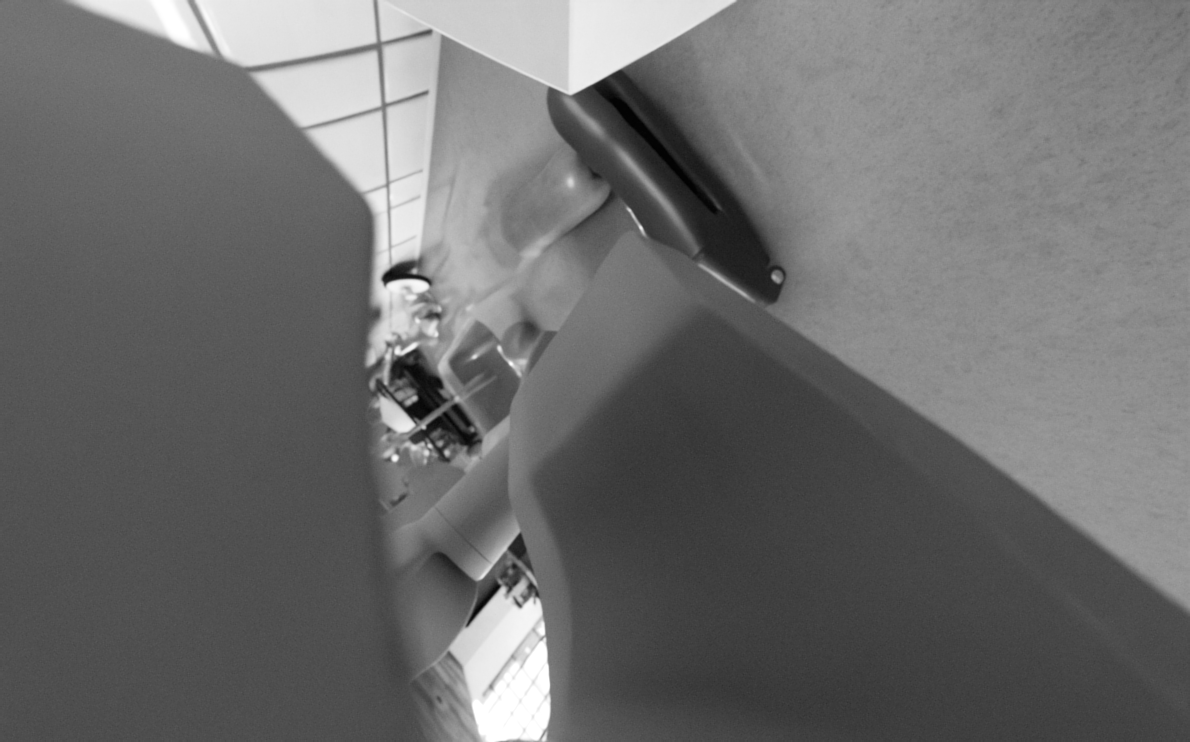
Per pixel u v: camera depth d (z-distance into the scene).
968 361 0.226
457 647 6.984
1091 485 0.232
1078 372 0.205
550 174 0.290
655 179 0.235
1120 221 0.174
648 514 0.060
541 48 0.145
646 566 0.061
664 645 0.057
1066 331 0.199
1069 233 0.181
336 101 0.347
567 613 0.080
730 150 0.237
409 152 0.456
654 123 0.240
